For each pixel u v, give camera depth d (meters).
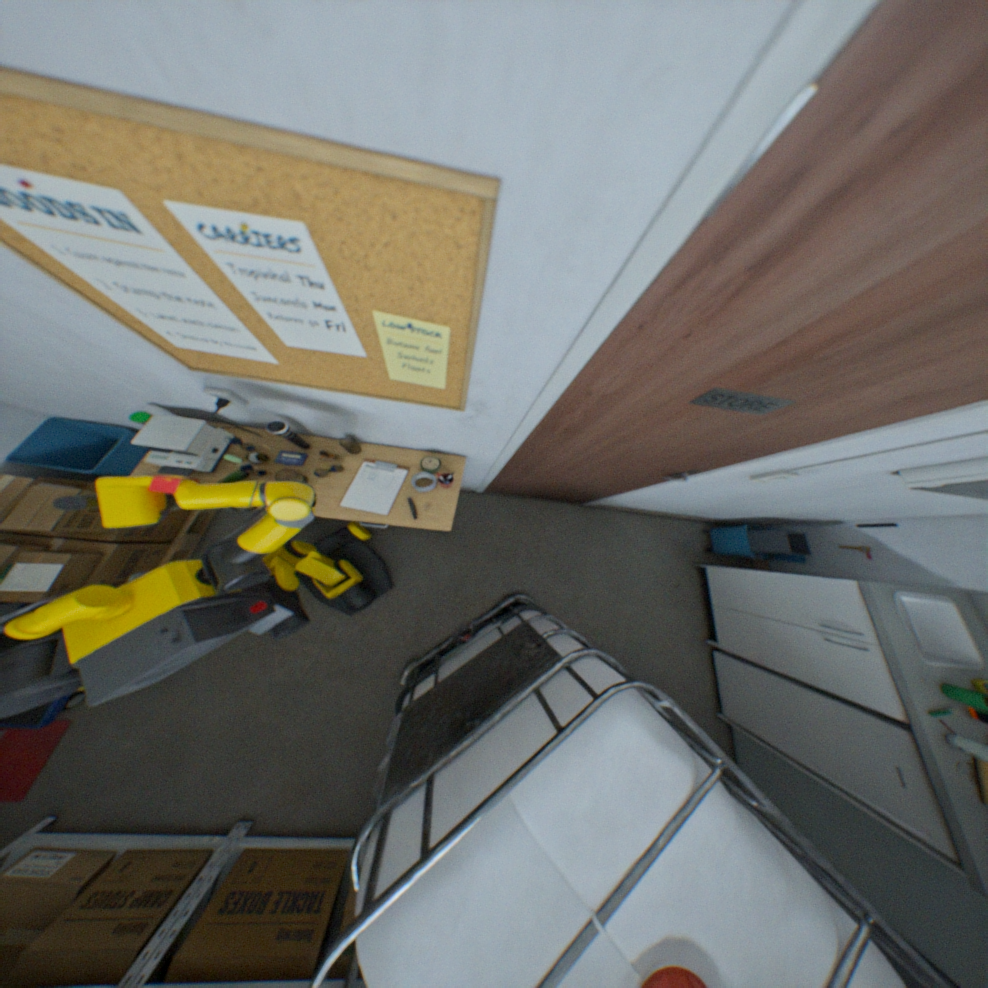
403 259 0.373
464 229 0.329
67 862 1.077
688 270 0.359
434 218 0.321
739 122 0.229
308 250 0.374
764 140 0.241
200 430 0.957
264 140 0.268
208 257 0.402
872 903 1.071
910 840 0.986
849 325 0.411
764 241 0.319
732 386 0.576
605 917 0.535
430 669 1.331
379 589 1.555
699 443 0.859
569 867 0.564
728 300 0.393
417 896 0.536
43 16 0.221
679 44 0.203
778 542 1.654
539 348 0.527
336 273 0.405
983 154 0.239
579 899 0.550
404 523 1.071
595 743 0.657
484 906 0.528
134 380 0.853
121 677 0.489
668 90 0.223
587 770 0.630
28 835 1.129
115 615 0.542
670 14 0.192
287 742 1.395
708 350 0.488
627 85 0.223
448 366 0.594
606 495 1.734
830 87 0.215
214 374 0.762
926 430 0.654
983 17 0.183
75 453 1.427
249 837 1.211
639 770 0.640
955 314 0.378
